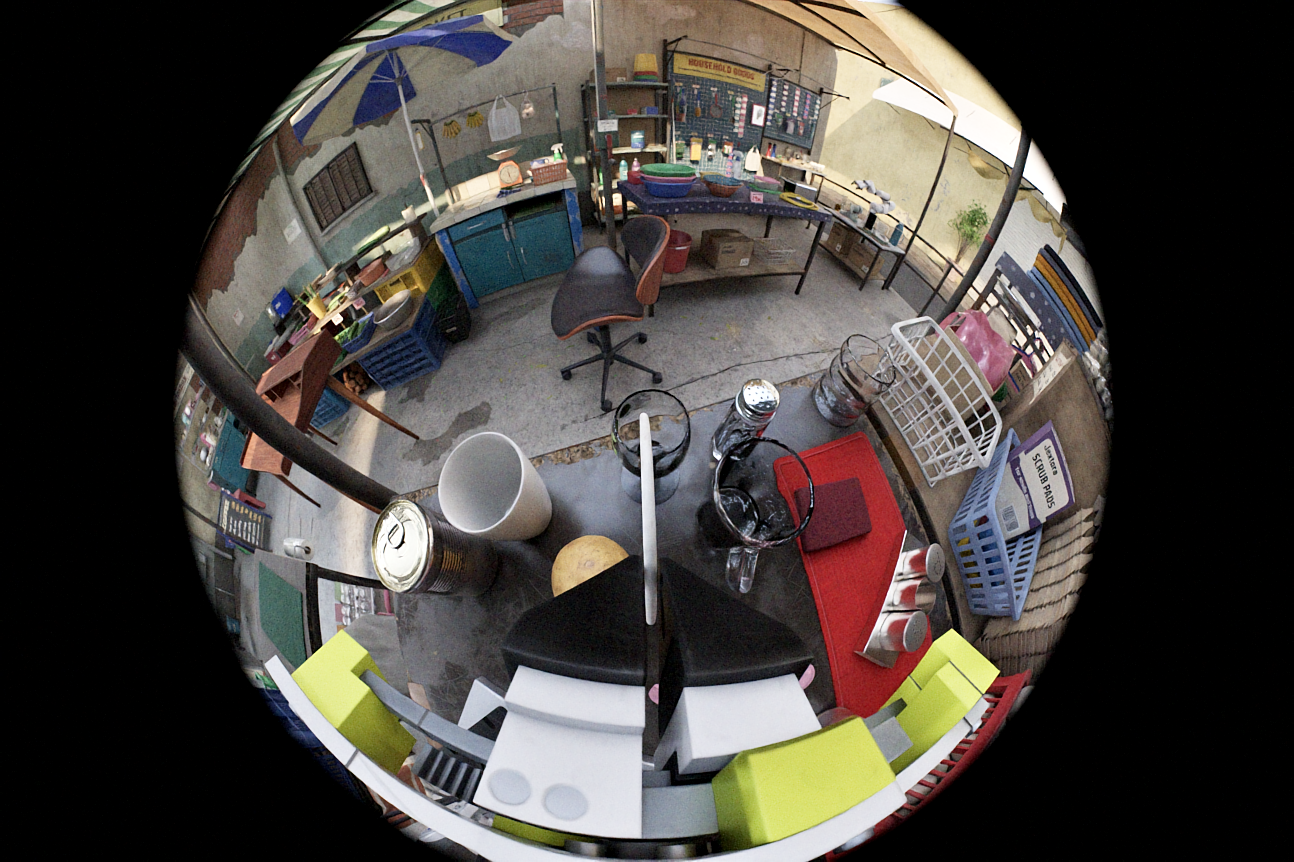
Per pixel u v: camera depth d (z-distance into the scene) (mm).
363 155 901
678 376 1511
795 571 227
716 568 235
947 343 276
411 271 1300
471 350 1673
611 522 261
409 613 189
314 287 1039
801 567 228
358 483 297
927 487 255
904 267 2858
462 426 1354
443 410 1413
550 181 1414
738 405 228
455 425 1357
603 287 1169
